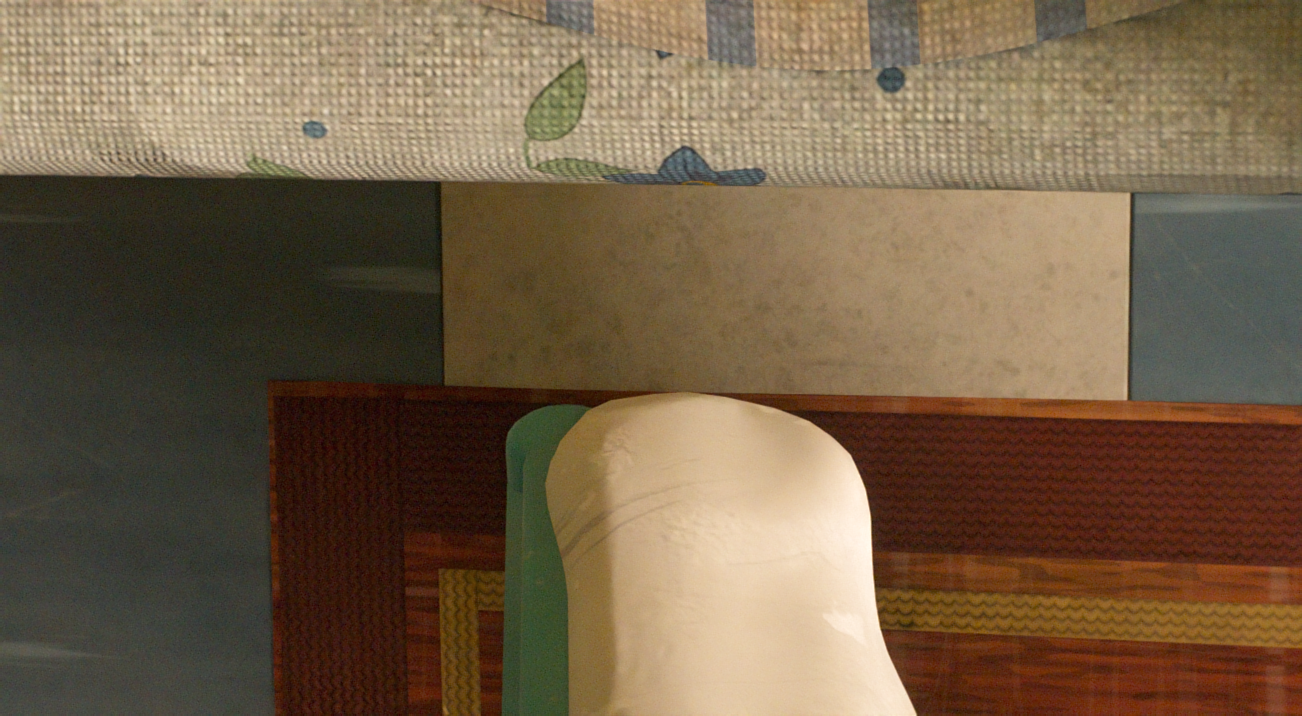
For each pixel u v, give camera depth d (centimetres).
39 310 142.3
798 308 132.6
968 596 131.9
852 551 11.2
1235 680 129.5
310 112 42.6
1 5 43.6
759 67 40.8
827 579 10.9
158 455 141.8
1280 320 127.1
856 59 40.3
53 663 144.8
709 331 133.8
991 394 130.8
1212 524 128.6
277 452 139.7
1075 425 129.6
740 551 10.9
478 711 138.8
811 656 10.5
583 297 135.1
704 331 133.9
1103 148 39.9
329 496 139.2
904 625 132.9
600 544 10.9
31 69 43.7
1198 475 128.5
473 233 136.1
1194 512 128.7
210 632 142.3
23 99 43.8
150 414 141.6
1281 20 38.9
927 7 39.9
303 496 139.6
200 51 42.9
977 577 131.9
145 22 43.1
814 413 132.6
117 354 141.6
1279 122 39.1
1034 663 131.7
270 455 139.9
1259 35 39.0
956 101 40.2
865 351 132.1
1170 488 128.9
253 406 140.1
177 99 43.1
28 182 141.6
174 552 142.3
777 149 41.0
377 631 139.6
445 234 136.4
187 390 140.9
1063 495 130.1
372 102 42.3
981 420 130.7
